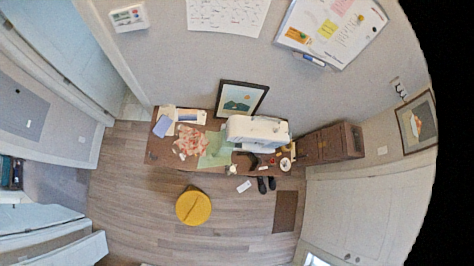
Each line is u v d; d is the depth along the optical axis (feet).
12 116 1.582
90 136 5.213
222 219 4.925
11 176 4.272
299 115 3.082
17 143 1.819
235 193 5.188
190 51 1.814
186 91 2.902
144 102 3.470
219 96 2.682
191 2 1.055
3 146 1.324
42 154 2.729
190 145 3.253
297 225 4.541
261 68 1.907
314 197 4.268
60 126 3.503
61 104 3.421
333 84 1.643
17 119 1.763
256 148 2.907
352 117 2.321
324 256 2.422
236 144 2.951
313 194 4.381
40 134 2.660
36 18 1.115
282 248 4.293
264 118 2.249
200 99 3.170
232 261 4.344
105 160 5.743
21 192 4.894
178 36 1.559
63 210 4.553
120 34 1.481
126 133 6.054
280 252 4.242
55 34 1.950
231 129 2.394
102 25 1.243
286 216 4.714
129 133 6.047
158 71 2.316
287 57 1.538
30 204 4.247
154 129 3.240
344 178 2.877
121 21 1.202
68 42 2.523
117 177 5.521
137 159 5.712
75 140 4.312
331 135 2.819
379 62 0.614
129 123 6.181
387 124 1.239
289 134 2.352
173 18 1.285
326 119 2.893
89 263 3.080
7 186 3.764
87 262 3.017
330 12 0.608
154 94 3.129
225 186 5.287
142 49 1.797
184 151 3.168
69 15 2.076
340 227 2.376
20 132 1.909
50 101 2.922
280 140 2.248
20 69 1.532
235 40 1.509
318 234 3.311
